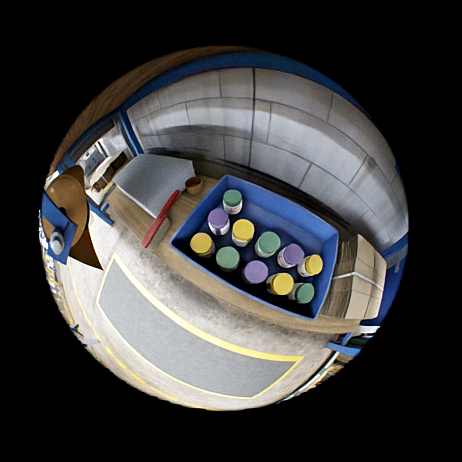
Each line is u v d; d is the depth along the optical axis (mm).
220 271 398
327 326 240
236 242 400
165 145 671
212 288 376
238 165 588
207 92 258
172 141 614
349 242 277
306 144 303
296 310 310
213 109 341
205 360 343
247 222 379
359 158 167
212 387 196
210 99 293
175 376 235
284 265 353
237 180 444
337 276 268
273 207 456
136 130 586
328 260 314
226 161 601
